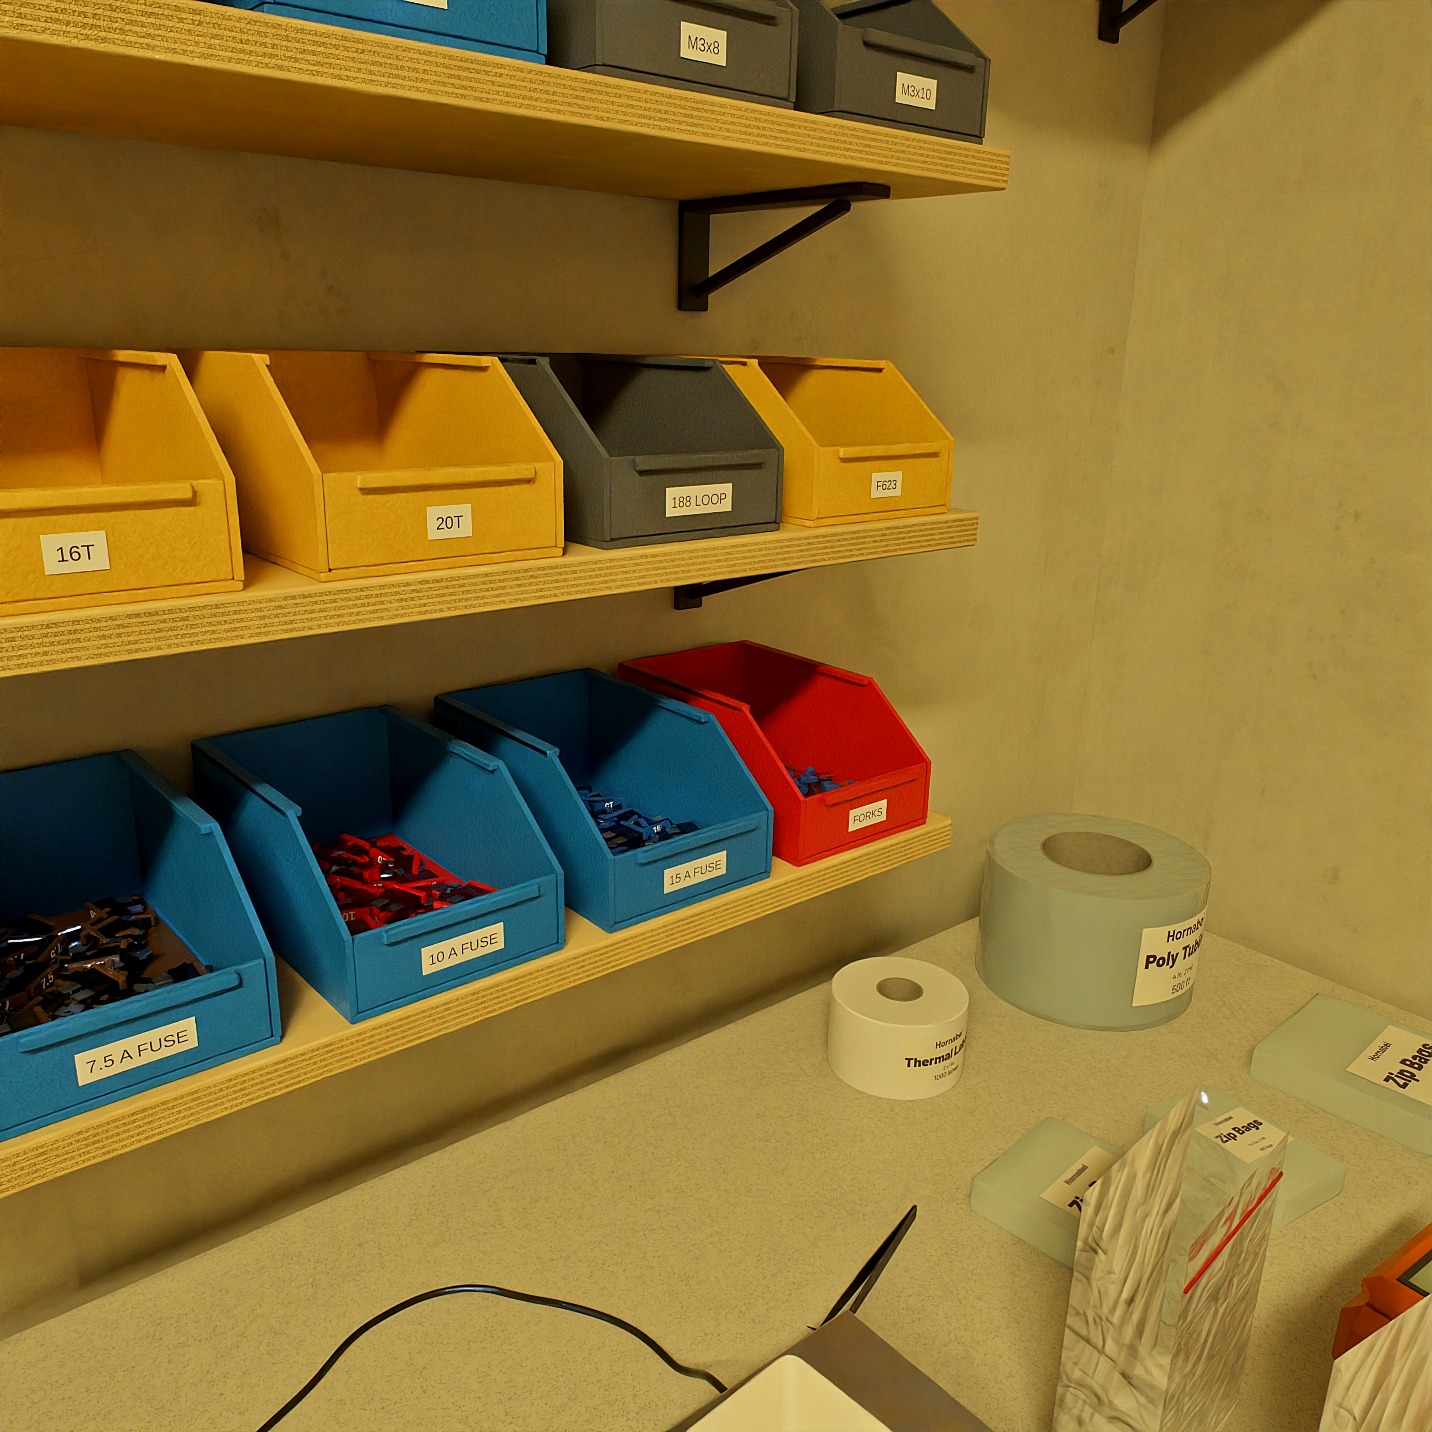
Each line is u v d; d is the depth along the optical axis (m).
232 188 0.531
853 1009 0.771
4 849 0.525
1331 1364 0.577
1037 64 0.839
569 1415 0.540
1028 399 0.923
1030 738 1.038
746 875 0.600
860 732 0.709
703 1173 0.698
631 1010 0.811
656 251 0.678
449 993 0.498
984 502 0.919
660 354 0.682
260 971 0.447
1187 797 1.016
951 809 0.989
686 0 0.459
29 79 0.380
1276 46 0.859
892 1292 0.615
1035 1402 0.553
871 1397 0.463
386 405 0.573
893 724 0.687
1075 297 0.929
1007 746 1.018
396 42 0.391
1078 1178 0.665
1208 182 0.912
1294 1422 0.546
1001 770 1.021
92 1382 0.551
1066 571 1.011
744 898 0.597
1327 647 0.905
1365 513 0.868
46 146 0.484
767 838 0.604
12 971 0.483
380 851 0.596
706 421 0.583
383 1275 0.617
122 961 0.494
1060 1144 0.695
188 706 0.574
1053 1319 0.600
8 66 0.361
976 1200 0.666
